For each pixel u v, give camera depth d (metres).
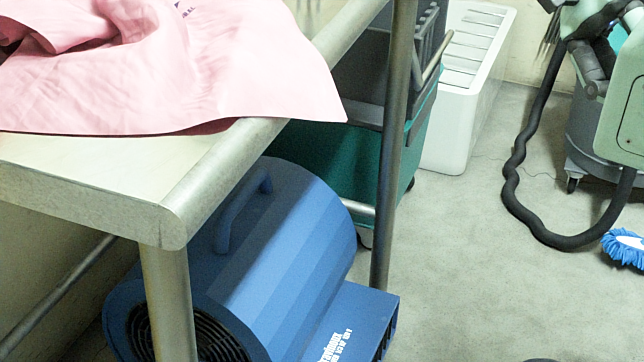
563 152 2.233
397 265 1.824
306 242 1.380
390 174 1.474
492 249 1.880
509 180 2.057
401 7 1.276
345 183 1.735
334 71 1.647
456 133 2.036
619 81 0.462
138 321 1.444
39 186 0.571
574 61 0.894
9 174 0.577
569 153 2.042
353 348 1.463
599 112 1.888
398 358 1.596
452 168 2.104
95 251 1.429
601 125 0.484
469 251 1.872
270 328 1.243
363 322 1.518
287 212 1.393
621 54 0.455
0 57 0.699
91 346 1.597
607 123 0.479
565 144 2.065
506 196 2.007
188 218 0.541
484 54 2.511
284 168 1.476
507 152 2.225
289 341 1.283
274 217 1.372
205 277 1.230
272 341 1.239
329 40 0.756
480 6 2.430
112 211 0.556
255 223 1.345
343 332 1.495
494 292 1.760
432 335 1.649
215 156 0.585
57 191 0.567
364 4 0.831
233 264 1.265
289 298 1.300
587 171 1.993
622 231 1.837
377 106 1.648
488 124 2.345
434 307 1.717
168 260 0.659
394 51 1.326
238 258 1.277
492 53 2.153
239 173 0.602
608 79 0.888
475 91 1.977
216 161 0.582
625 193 1.763
